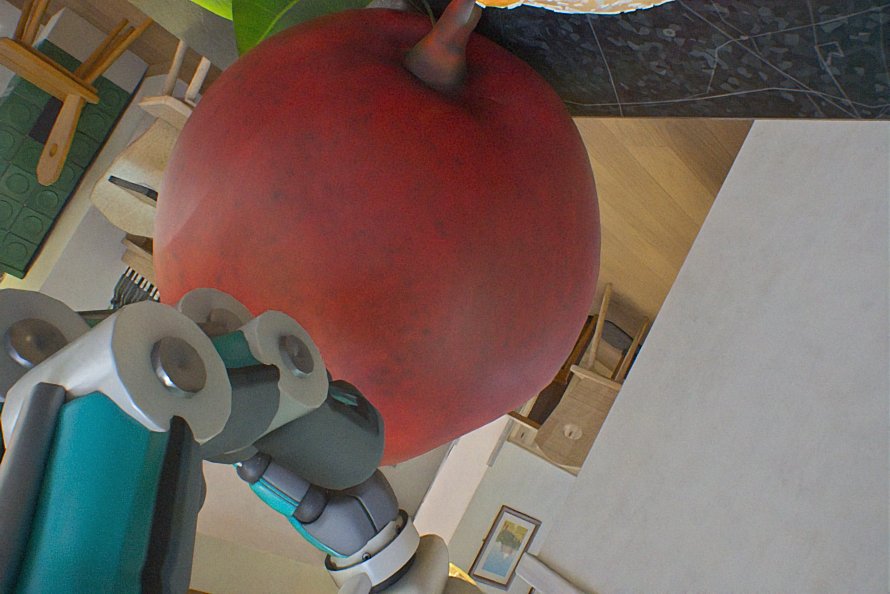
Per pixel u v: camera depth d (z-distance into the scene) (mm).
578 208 144
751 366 1144
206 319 65
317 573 4852
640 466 1201
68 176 3982
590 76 162
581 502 1248
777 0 112
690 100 151
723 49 130
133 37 3133
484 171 131
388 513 328
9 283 4192
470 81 142
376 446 60
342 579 320
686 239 2414
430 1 167
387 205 124
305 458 57
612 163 2146
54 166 3123
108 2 3321
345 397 61
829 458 1005
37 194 3918
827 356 1069
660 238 2531
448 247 126
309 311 127
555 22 149
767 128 1329
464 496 5571
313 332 128
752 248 1238
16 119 3792
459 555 5560
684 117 159
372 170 124
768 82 132
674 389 1221
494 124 137
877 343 1029
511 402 157
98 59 3732
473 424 154
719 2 119
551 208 139
